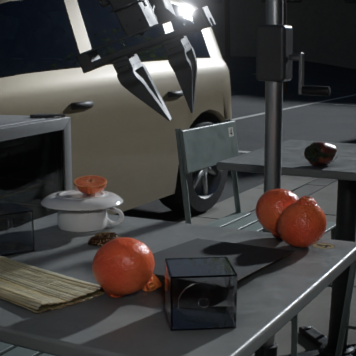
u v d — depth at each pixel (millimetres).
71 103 3292
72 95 3299
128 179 3749
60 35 3773
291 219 1227
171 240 1309
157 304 984
